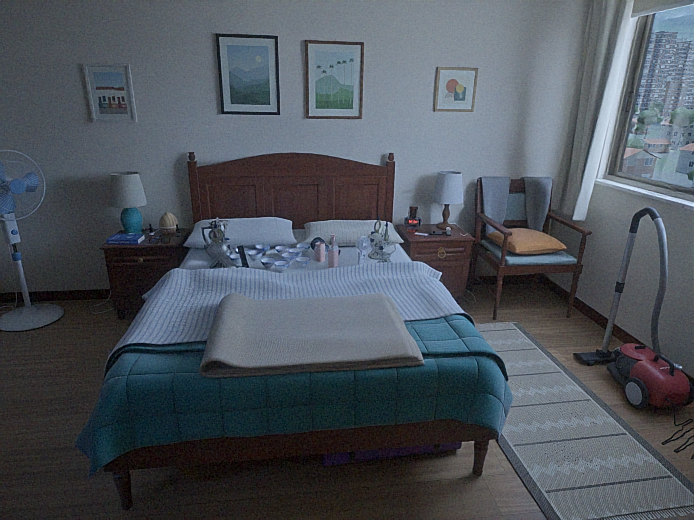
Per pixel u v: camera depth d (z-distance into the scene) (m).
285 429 1.647
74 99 3.005
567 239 3.570
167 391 1.558
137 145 3.151
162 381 1.566
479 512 1.746
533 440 2.111
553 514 1.737
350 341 1.750
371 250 2.982
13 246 2.967
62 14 2.838
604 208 3.146
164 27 2.934
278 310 2.021
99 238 3.329
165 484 1.843
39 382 2.472
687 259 2.507
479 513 1.742
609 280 3.117
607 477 1.913
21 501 1.757
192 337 1.807
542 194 3.511
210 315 2.008
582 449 2.063
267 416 1.624
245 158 3.217
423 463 1.973
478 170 3.539
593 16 2.839
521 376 2.597
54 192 3.182
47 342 2.865
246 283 2.270
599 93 2.880
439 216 3.625
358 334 1.812
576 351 2.879
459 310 2.060
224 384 1.577
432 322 1.995
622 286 2.568
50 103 2.994
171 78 3.039
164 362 1.661
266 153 3.283
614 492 1.840
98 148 3.124
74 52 2.915
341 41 3.085
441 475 1.913
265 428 1.638
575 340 3.011
